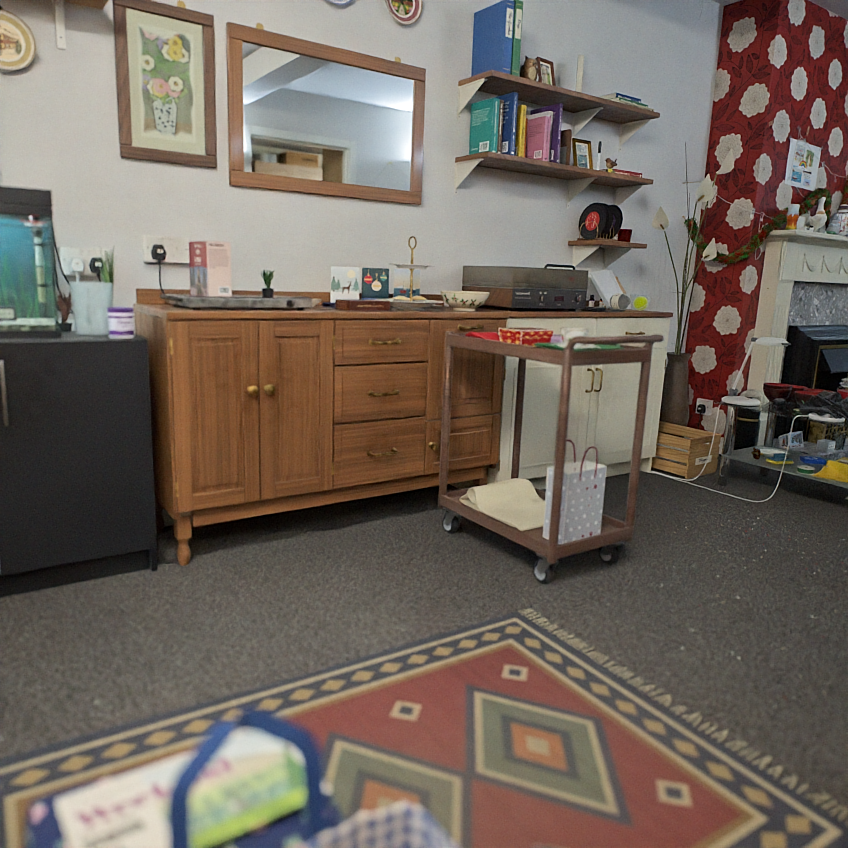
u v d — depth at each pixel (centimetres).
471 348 231.6
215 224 243.9
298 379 225.0
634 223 364.7
